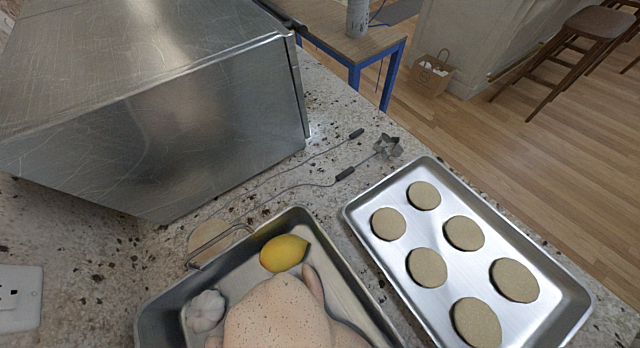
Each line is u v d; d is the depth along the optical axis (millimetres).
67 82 229
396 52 962
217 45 253
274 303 255
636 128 1558
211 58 238
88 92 217
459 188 403
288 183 446
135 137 247
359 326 308
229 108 289
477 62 1570
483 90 1874
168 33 278
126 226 386
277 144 403
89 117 208
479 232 358
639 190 1307
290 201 424
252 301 267
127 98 215
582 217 1240
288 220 362
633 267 1091
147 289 348
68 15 332
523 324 299
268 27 271
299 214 365
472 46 1543
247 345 224
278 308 250
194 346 307
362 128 517
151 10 323
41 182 225
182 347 301
